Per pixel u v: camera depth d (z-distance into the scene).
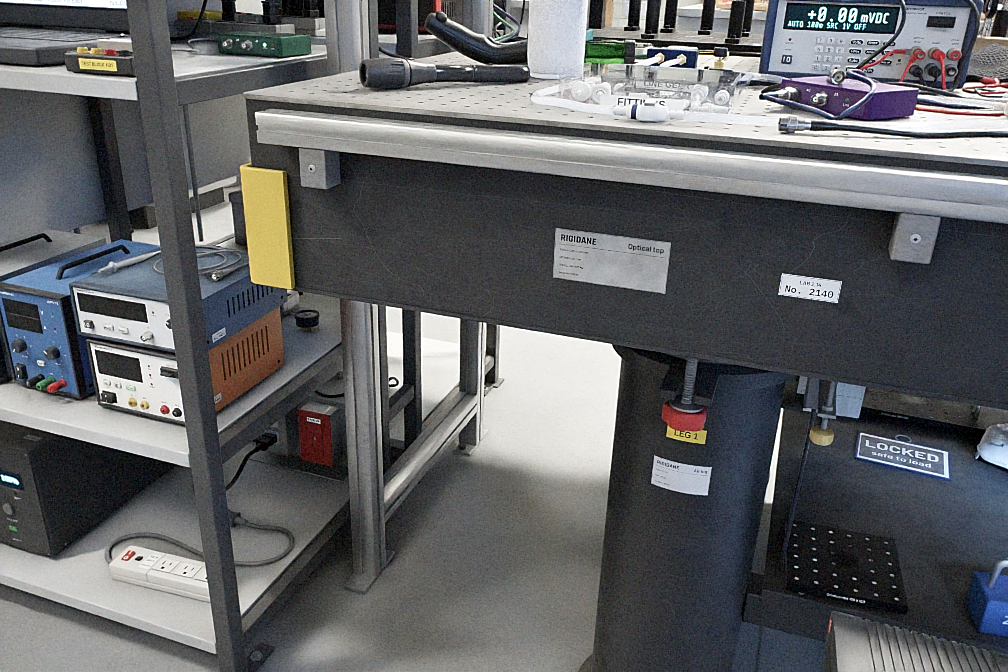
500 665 1.351
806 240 0.727
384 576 1.540
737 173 0.693
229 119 1.968
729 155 0.699
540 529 1.683
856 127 0.728
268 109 0.848
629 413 1.040
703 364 0.950
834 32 1.065
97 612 1.329
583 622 1.446
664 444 1.006
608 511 1.140
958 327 0.711
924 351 0.727
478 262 0.844
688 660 1.123
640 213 0.768
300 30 1.552
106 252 1.317
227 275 1.202
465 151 0.771
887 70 1.062
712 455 0.993
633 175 0.723
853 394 1.470
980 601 1.073
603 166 0.729
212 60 1.136
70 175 1.565
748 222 0.738
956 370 0.724
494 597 1.497
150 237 3.366
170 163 0.957
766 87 0.957
